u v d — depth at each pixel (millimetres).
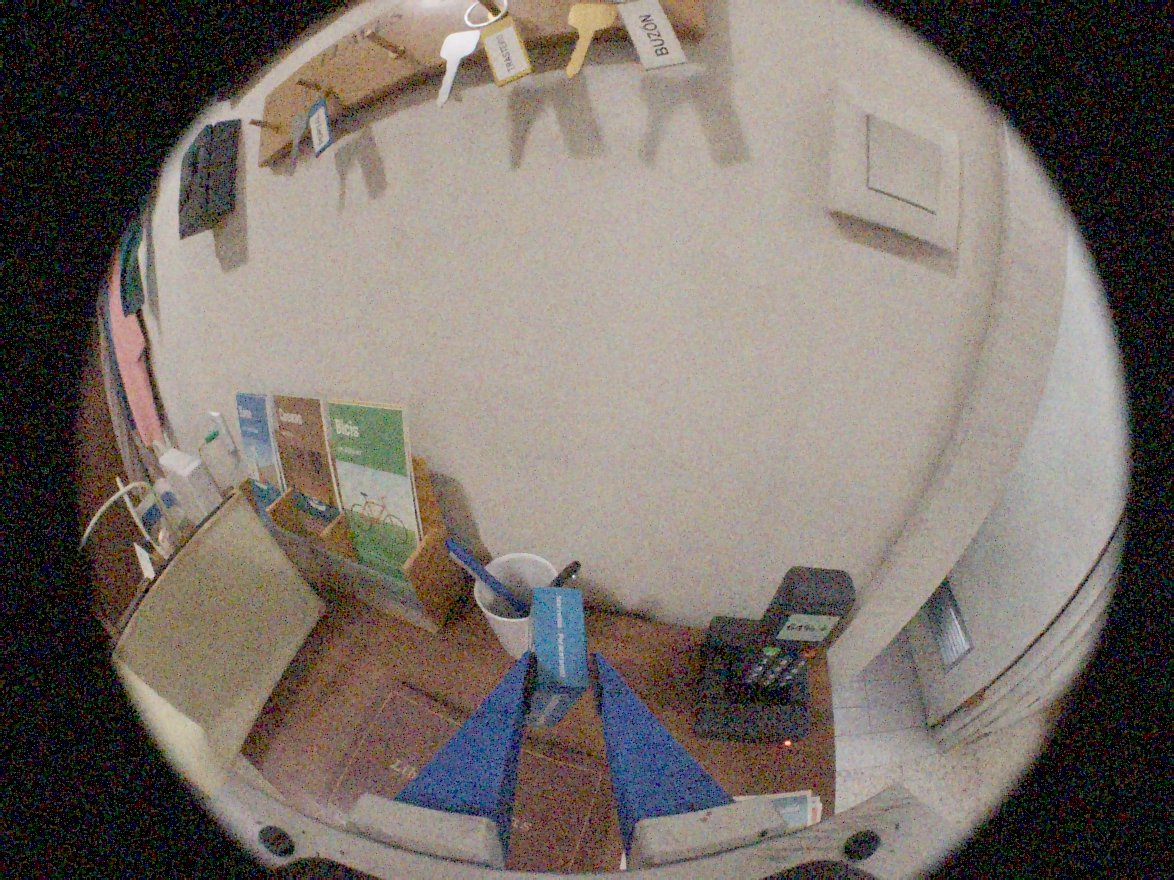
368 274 231
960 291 143
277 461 341
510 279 216
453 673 296
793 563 289
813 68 101
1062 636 304
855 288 169
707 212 170
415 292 233
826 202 148
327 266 232
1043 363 131
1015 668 452
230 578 219
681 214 174
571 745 248
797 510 259
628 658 319
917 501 227
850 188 132
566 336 230
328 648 293
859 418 209
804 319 188
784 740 227
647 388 237
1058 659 289
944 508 209
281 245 226
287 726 209
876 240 150
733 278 187
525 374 251
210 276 260
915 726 728
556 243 198
